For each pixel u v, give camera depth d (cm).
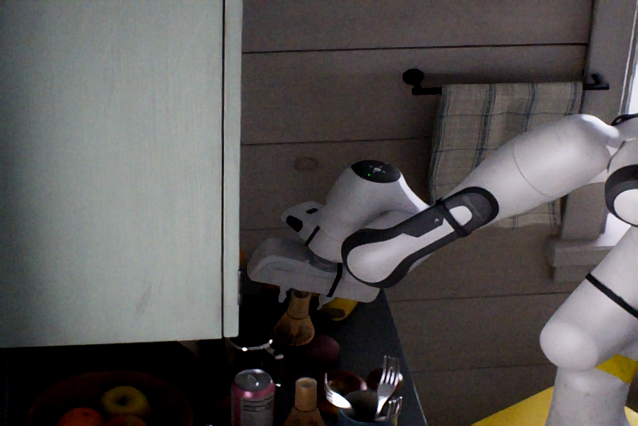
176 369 249.8
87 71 169.9
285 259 242.2
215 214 183.4
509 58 269.3
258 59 263.5
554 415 245.7
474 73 270.3
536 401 267.4
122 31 167.5
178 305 190.9
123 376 246.5
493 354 310.3
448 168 272.8
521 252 295.6
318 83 267.8
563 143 211.7
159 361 248.3
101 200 180.3
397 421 237.0
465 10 262.6
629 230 222.4
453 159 271.8
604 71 271.2
